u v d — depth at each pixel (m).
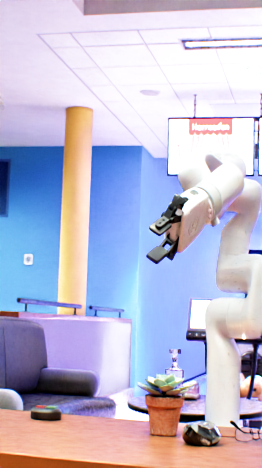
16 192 11.833
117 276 11.355
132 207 11.393
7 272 11.755
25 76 8.387
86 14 6.617
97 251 11.458
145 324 11.809
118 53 7.532
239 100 8.907
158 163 12.593
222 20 6.580
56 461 1.414
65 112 9.793
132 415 9.271
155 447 1.578
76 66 7.981
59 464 1.413
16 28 6.985
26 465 1.427
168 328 13.631
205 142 8.633
